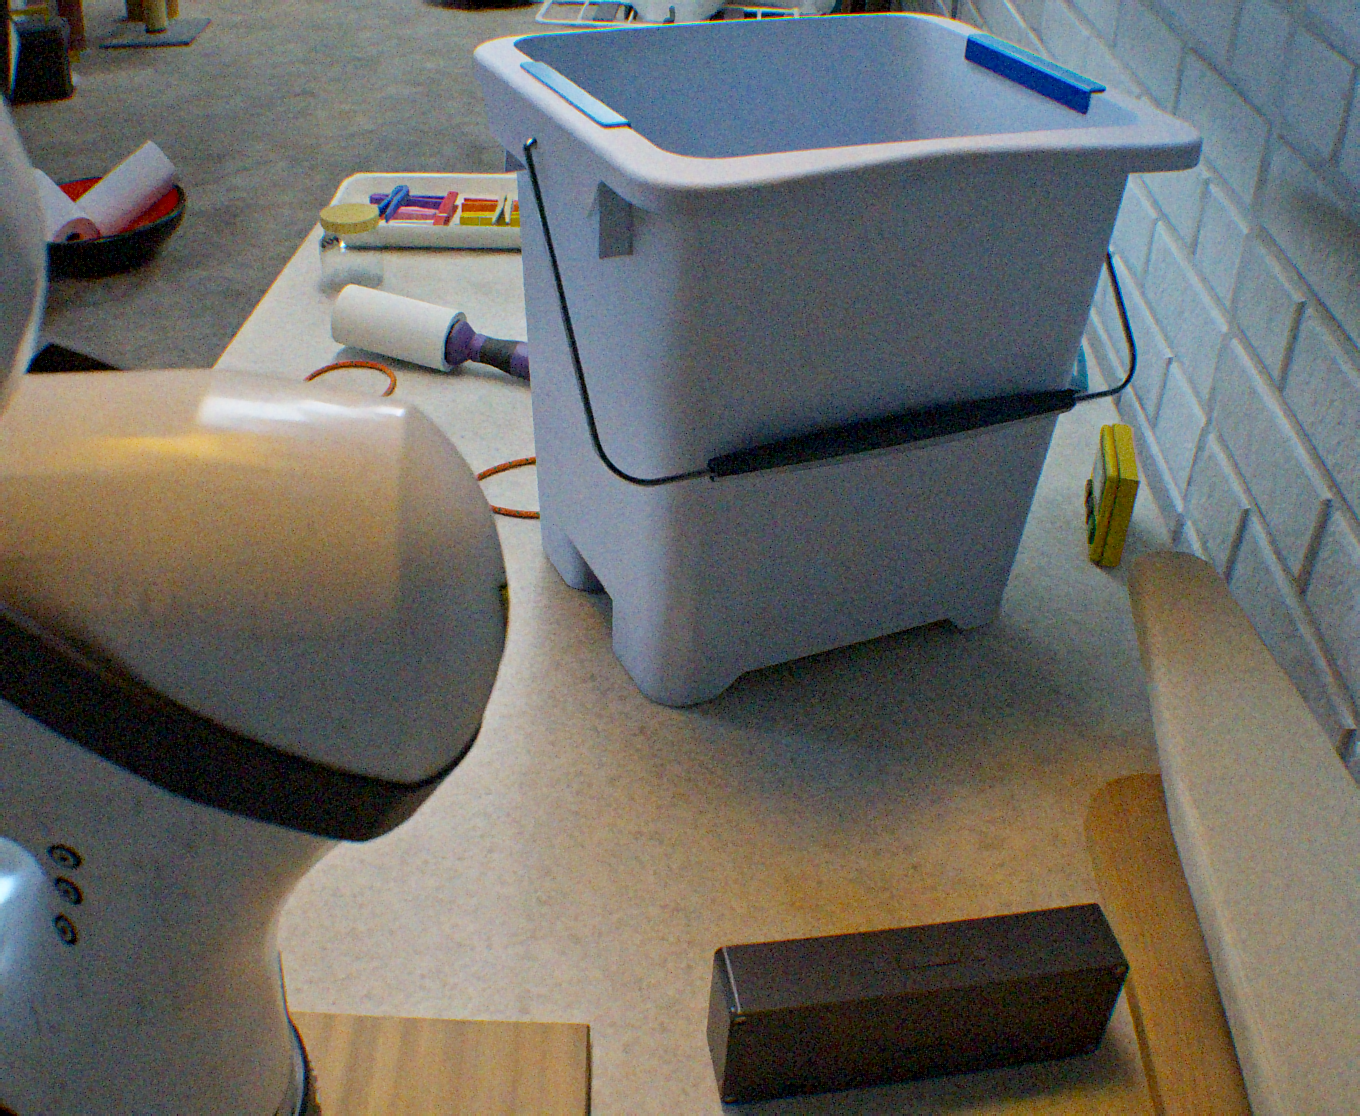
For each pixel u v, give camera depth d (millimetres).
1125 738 841
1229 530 966
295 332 1248
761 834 768
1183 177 1097
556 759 810
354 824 318
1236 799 641
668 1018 663
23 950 354
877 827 775
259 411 307
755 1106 623
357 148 3930
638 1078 634
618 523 820
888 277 718
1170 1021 648
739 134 905
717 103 887
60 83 4338
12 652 275
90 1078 355
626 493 795
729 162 634
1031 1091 632
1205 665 724
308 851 332
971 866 752
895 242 706
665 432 733
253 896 335
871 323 731
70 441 294
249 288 3120
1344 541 772
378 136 4022
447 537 310
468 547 316
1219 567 982
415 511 304
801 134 924
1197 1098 611
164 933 326
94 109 4261
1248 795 643
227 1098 392
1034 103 821
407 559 299
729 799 789
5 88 452
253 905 340
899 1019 604
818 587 837
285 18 5238
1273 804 638
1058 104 802
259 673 290
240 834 313
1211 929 584
